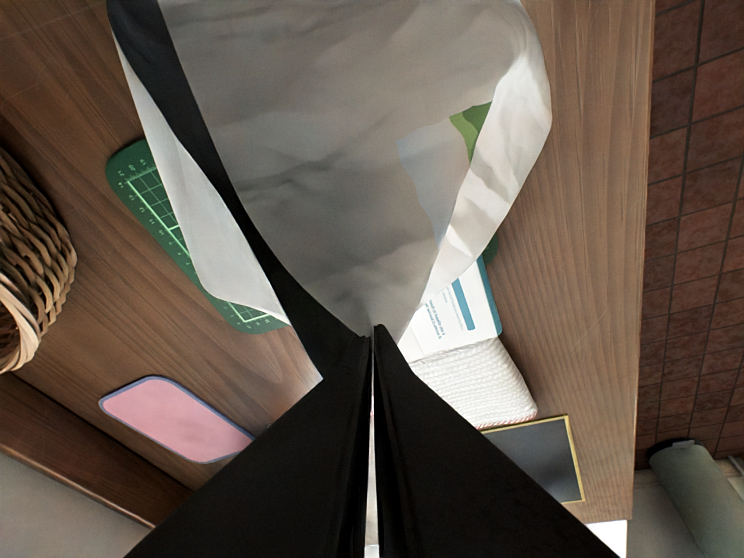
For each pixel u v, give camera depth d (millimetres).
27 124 228
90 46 201
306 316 155
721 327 1523
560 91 205
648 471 2238
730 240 1274
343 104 121
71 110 221
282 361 357
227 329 332
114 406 413
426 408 56
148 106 121
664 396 1813
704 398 1810
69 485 409
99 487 430
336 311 88
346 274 101
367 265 108
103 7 190
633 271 276
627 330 313
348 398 58
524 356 338
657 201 1198
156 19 162
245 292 144
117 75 209
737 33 920
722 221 1231
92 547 422
